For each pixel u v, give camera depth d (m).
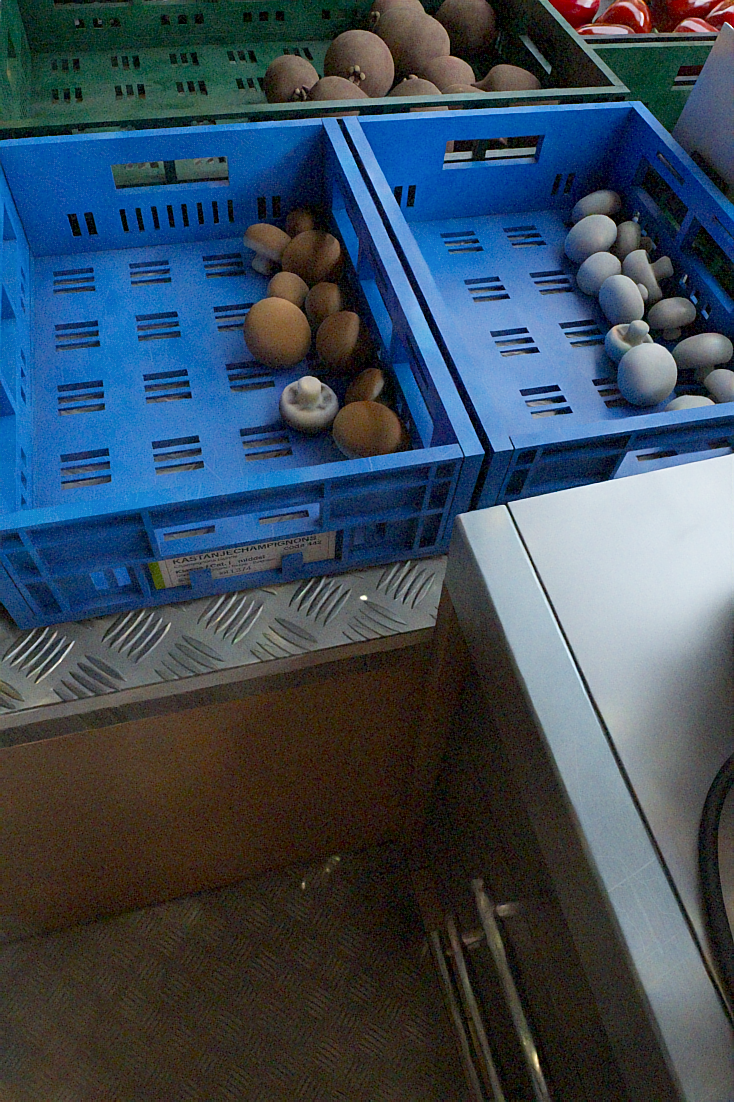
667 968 0.279
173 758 0.590
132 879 0.903
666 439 0.485
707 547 0.380
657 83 0.876
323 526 0.464
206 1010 0.991
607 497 0.397
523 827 0.467
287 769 0.690
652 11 1.061
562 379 0.633
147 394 0.590
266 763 0.660
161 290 0.660
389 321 0.589
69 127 0.616
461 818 0.676
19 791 0.566
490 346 0.649
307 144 0.652
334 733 0.638
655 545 0.381
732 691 0.338
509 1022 0.658
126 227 0.702
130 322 0.635
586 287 0.687
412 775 0.797
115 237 0.678
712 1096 0.257
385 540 0.511
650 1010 0.272
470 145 0.768
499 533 0.385
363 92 0.750
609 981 0.305
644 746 0.325
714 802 0.305
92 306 0.643
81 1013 0.988
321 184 0.686
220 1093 0.941
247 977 1.012
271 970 1.016
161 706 0.503
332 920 1.050
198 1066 0.957
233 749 0.608
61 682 0.466
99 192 0.640
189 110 0.638
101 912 1.023
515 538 0.384
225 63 0.904
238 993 1.002
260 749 0.625
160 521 0.421
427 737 0.649
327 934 1.040
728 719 0.331
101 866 0.815
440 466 0.455
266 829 0.861
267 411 0.588
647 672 0.343
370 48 0.792
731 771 0.310
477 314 0.672
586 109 0.690
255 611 0.503
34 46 0.881
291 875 1.082
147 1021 0.984
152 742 0.551
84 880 0.848
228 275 0.697
